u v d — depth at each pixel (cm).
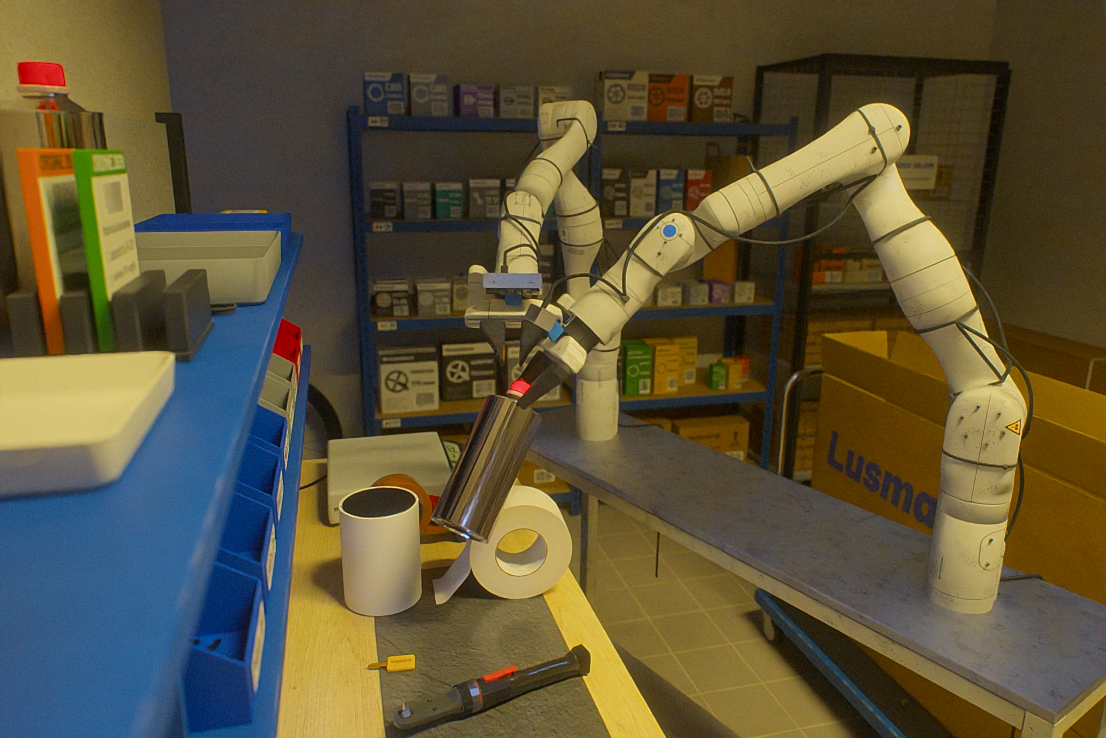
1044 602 118.6
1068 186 363.1
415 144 341.1
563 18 343.6
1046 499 167.6
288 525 85.5
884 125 108.7
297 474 99.0
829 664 226.7
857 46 382.1
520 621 115.9
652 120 332.5
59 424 46.6
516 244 131.3
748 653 258.9
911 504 208.1
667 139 369.5
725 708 233.1
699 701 235.9
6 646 26.3
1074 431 157.9
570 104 155.5
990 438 108.3
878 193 115.9
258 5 312.5
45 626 27.4
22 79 67.5
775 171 111.1
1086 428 184.4
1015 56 386.8
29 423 46.7
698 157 375.7
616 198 328.5
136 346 60.2
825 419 243.2
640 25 352.9
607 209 328.5
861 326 371.3
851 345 245.4
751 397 363.3
